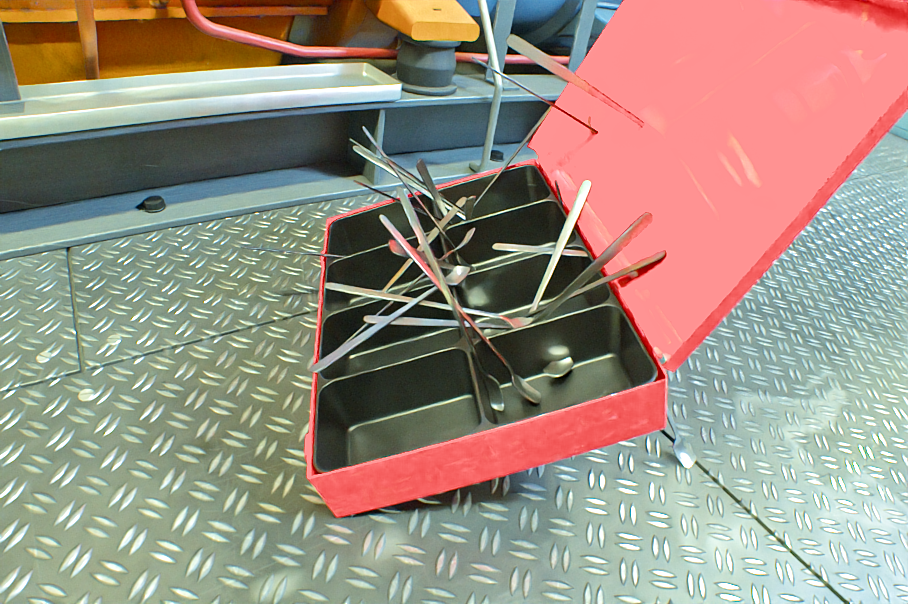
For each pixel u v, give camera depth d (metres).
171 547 0.383
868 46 0.318
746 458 0.548
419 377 0.482
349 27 0.912
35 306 0.558
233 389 0.519
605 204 0.521
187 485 0.428
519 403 0.479
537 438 0.406
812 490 0.523
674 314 0.399
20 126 0.543
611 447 0.537
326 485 0.403
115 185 0.743
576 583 0.416
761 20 0.410
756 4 0.420
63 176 0.693
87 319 0.557
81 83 0.653
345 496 0.414
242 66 0.896
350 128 0.909
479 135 1.083
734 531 0.473
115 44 0.757
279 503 0.432
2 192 0.657
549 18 1.177
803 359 0.707
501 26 0.928
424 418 0.490
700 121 0.440
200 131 0.775
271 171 0.874
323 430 0.446
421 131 1.002
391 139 0.975
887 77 0.300
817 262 0.963
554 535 0.449
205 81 0.747
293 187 0.840
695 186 0.422
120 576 0.358
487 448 0.404
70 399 0.471
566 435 0.409
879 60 0.308
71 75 0.749
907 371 0.724
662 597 0.414
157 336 0.557
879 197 1.383
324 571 0.393
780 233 0.325
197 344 0.558
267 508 0.426
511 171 0.691
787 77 0.370
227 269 0.669
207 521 0.407
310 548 0.406
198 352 0.550
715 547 0.457
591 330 0.480
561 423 0.400
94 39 0.585
